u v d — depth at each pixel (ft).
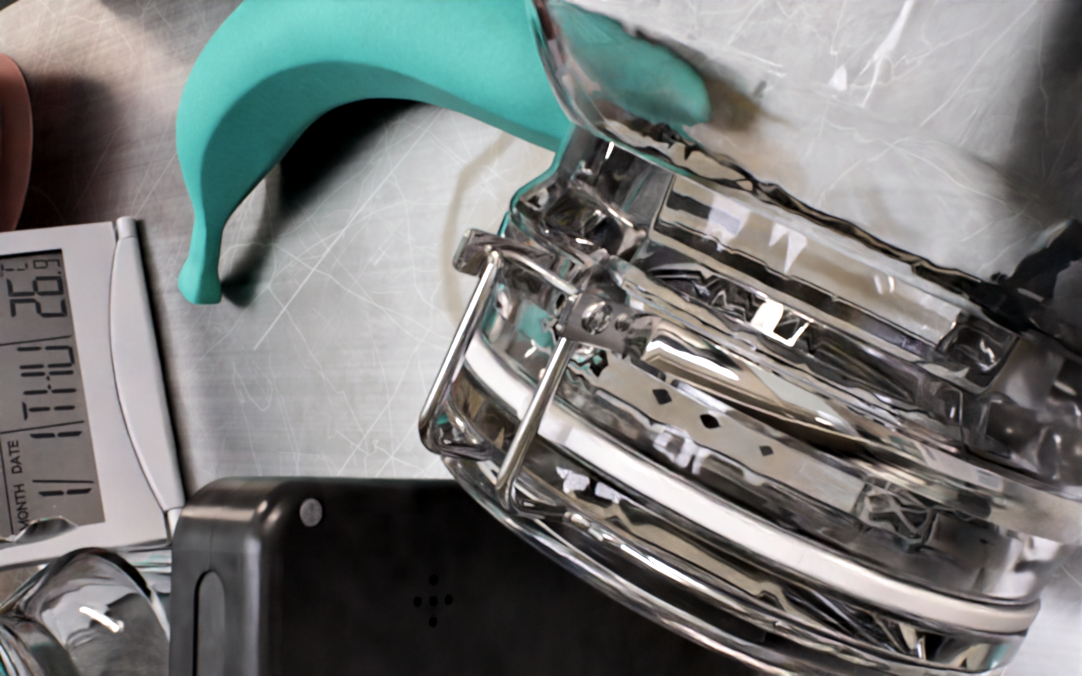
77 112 1.637
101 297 1.478
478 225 1.149
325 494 0.679
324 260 1.287
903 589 0.536
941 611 0.545
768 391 0.514
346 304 1.260
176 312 1.455
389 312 1.218
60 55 1.678
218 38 1.220
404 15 1.038
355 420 1.240
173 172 1.479
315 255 1.297
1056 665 0.792
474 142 1.159
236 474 1.360
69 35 1.666
